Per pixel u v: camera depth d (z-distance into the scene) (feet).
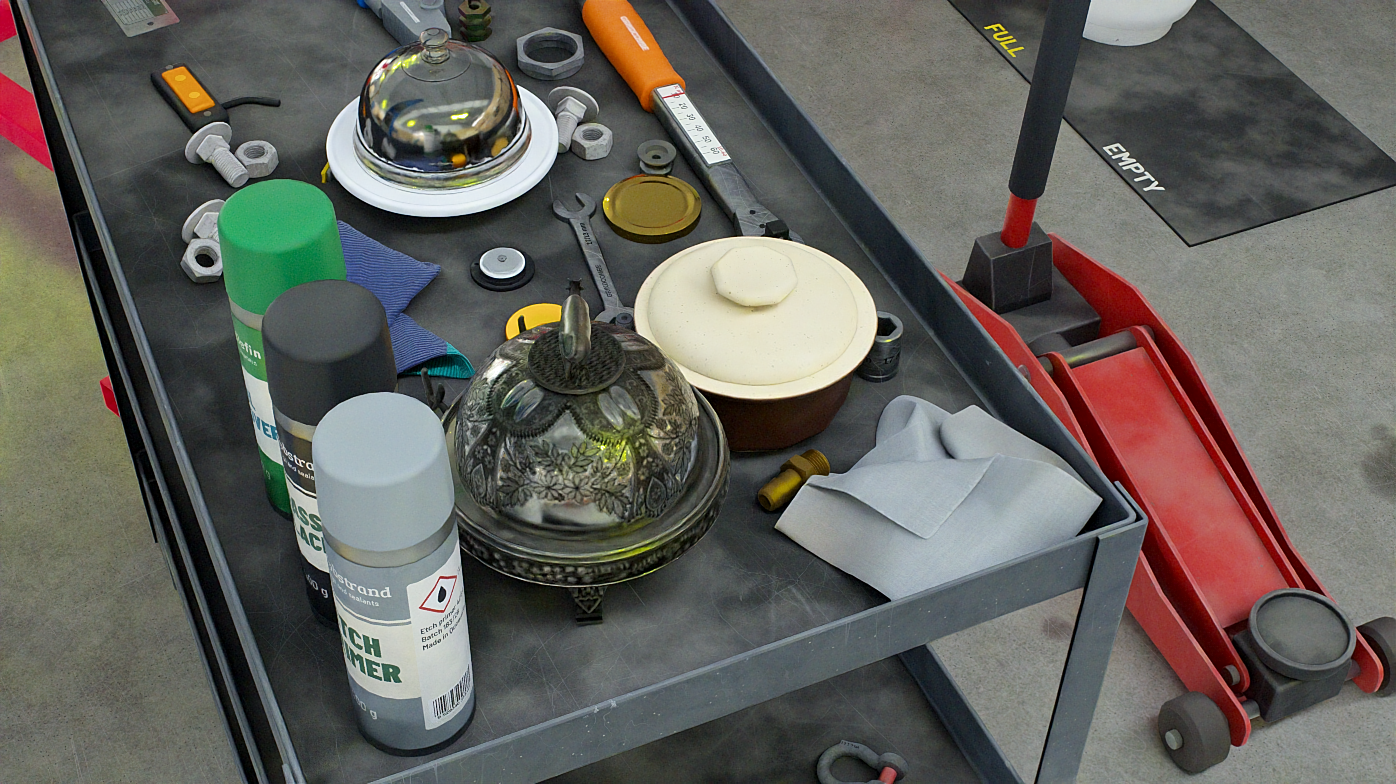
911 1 10.123
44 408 7.802
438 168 4.255
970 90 9.546
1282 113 9.429
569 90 4.554
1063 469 3.728
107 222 4.346
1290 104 9.486
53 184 8.863
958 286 7.615
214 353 4.039
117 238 4.306
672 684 3.266
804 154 4.516
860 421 3.931
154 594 7.109
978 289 7.764
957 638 7.036
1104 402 7.181
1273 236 8.763
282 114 4.656
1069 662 3.780
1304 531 7.451
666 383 3.360
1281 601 6.659
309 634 3.503
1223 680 6.585
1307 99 9.520
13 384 7.900
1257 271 8.581
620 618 3.545
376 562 2.952
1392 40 9.957
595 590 3.513
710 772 4.554
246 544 3.657
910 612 3.434
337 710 3.382
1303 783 6.602
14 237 8.582
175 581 6.203
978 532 3.570
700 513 3.381
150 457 5.153
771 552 3.669
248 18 4.956
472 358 4.044
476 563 3.635
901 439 3.725
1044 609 7.143
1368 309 8.409
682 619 3.546
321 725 3.358
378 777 3.282
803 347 3.680
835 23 9.956
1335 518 7.504
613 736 3.295
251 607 3.546
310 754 3.313
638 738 3.332
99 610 7.049
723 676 3.315
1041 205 8.892
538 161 4.382
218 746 6.626
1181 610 6.877
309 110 4.670
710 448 3.495
